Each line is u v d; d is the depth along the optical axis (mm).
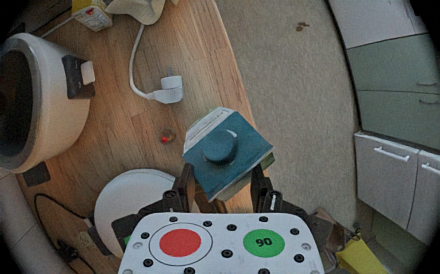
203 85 375
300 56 1280
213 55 366
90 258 414
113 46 339
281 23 1223
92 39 329
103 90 352
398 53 751
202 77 372
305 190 1467
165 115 376
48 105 206
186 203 157
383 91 990
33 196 366
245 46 1230
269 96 1306
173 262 80
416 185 800
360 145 1338
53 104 215
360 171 1406
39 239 357
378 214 1575
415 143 854
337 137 1423
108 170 381
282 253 84
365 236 1709
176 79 336
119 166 383
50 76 203
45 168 244
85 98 304
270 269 76
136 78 357
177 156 393
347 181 1513
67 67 242
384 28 772
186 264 79
